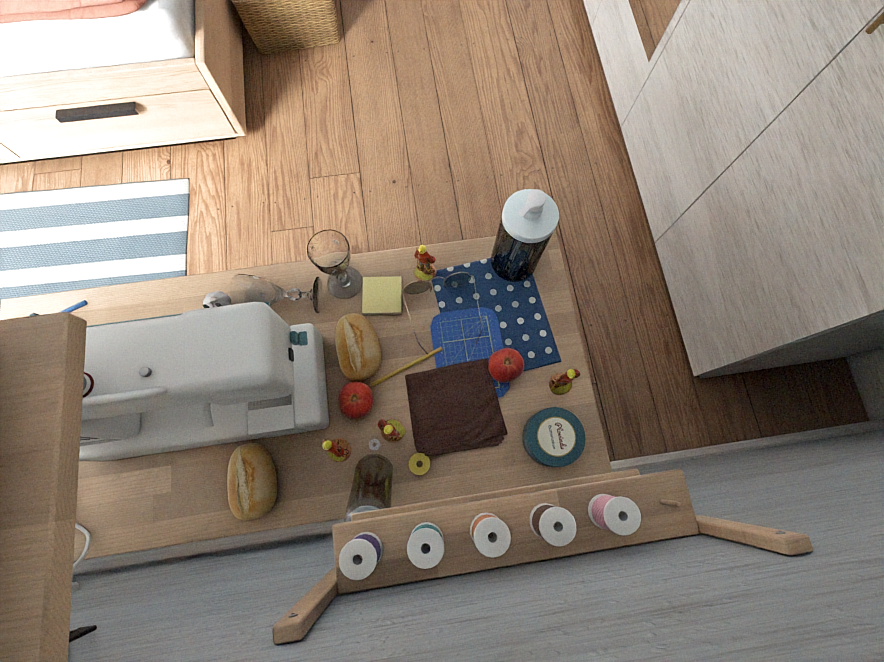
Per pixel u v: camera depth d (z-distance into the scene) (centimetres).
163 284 91.9
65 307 90.3
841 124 93.7
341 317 90.7
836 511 41.6
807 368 166.0
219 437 76.3
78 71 147.6
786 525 39.3
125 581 66.9
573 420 81.3
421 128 190.2
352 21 204.5
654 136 160.6
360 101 193.3
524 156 187.5
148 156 184.5
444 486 82.7
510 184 184.0
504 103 194.2
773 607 23.0
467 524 40.3
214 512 80.9
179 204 178.5
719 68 125.3
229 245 174.9
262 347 59.4
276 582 48.9
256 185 181.9
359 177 183.6
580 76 198.6
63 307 90.3
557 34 204.5
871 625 19.6
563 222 179.9
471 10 207.3
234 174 183.0
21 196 178.2
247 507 76.2
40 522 26.4
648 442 158.1
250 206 179.4
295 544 79.8
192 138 180.1
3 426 27.8
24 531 26.3
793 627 20.5
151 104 161.8
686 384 163.7
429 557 35.6
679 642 20.8
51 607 25.6
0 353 29.0
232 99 171.6
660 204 162.8
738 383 164.1
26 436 27.7
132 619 42.0
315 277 92.8
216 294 87.4
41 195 178.5
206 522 80.4
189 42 151.3
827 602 22.6
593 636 22.8
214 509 81.0
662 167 158.4
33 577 25.7
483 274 93.6
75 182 180.9
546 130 191.0
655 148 161.0
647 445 157.9
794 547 30.5
